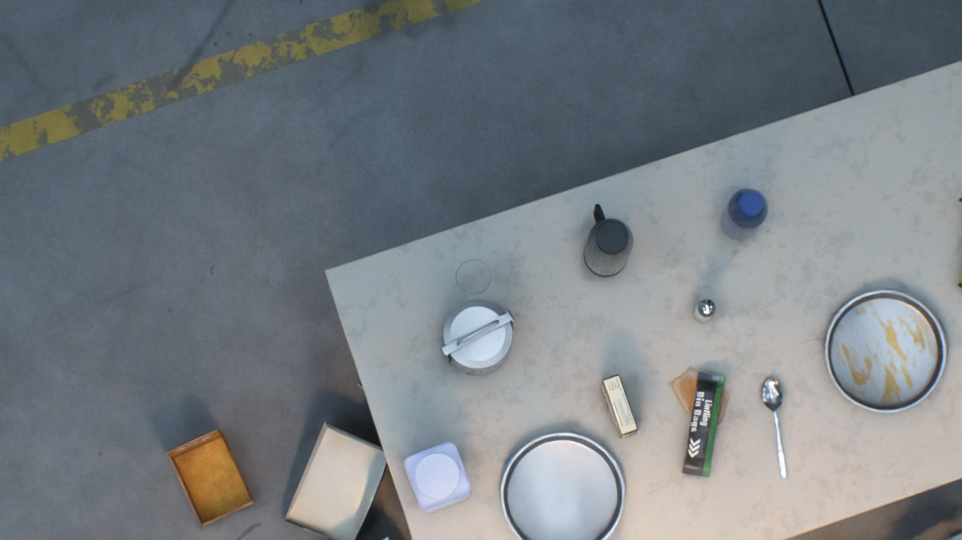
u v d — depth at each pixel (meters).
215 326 6.112
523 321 5.360
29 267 6.127
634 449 5.332
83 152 6.158
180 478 6.005
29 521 6.061
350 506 6.062
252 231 6.137
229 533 6.059
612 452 5.331
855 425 5.337
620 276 5.371
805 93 6.176
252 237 6.136
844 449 5.332
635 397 5.343
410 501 5.319
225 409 6.091
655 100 6.173
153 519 6.062
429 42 6.188
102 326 6.112
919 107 5.411
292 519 6.059
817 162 5.398
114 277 6.125
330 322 6.114
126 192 6.147
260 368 6.102
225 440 6.017
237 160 6.156
